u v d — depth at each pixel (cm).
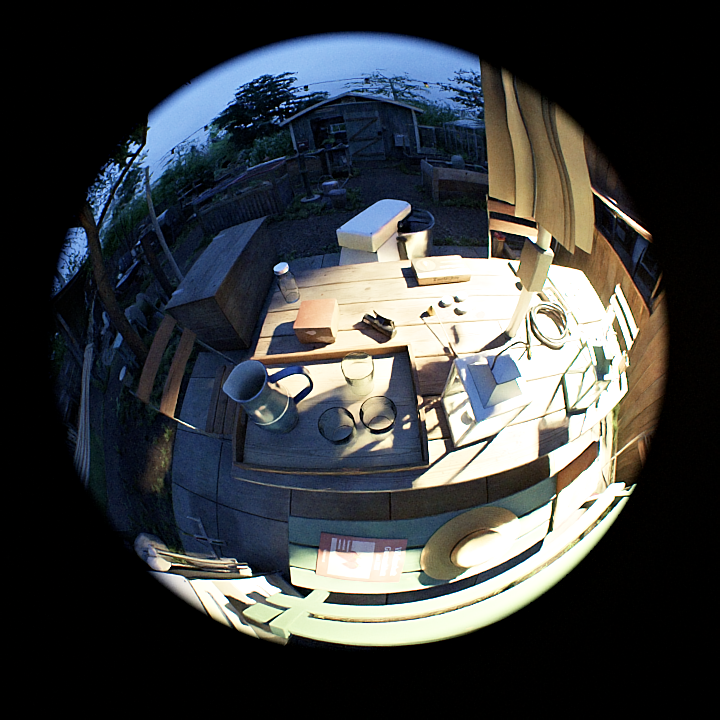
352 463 49.6
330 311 69.8
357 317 76.9
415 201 312.4
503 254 210.9
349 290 85.3
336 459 50.6
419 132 509.1
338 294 84.8
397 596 57.3
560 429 43.8
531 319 66.0
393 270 89.6
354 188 382.5
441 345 66.6
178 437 132.0
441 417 54.1
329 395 60.8
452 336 67.9
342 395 60.4
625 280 56.0
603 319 60.7
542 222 32.7
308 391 51.7
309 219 308.8
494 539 40.8
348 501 104.5
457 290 79.3
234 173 625.4
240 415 55.5
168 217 373.8
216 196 323.3
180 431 135.2
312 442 53.6
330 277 91.6
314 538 59.8
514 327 61.4
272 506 104.1
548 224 30.8
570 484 45.2
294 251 252.4
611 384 42.3
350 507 102.3
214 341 163.8
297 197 368.4
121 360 199.9
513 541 41.3
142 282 313.7
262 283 197.3
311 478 48.9
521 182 28.5
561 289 72.5
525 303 53.6
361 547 56.3
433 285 82.0
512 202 39.7
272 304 86.7
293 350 72.1
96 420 131.0
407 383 60.1
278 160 397.3
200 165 539.8
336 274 92.2
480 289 78.5
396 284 84.4
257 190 290.2
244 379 48.1
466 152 599.4
